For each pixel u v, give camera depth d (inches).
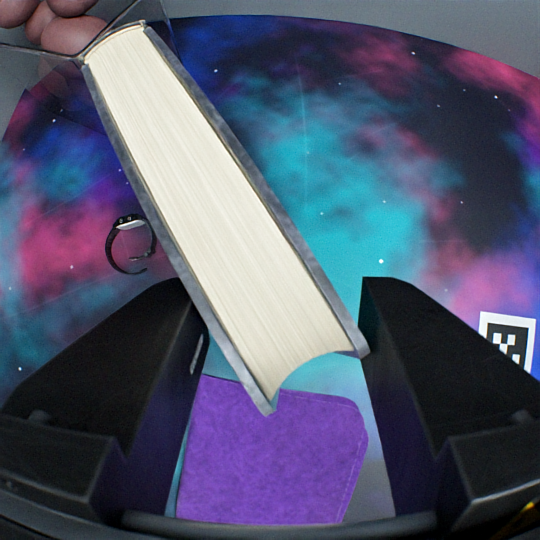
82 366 2.93
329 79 14.74
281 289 4.10
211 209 4.31
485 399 2.36
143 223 13.82
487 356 2.84
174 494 12.19
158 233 4.17
